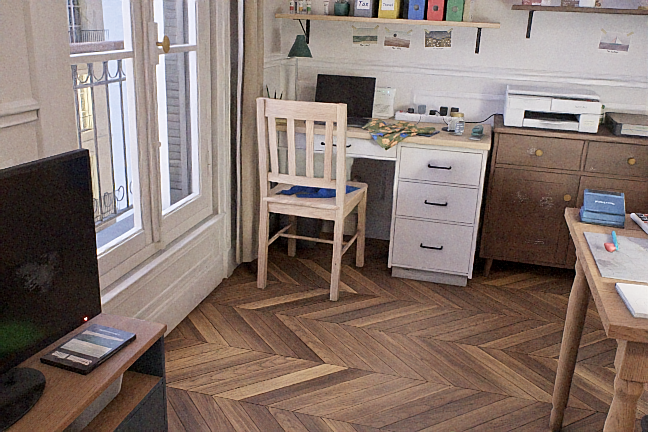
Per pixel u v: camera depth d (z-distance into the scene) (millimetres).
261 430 2020
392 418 2107
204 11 2664
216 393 2202
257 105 2756
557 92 2994
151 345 1629
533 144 2963
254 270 3241
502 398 2243
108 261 2173
